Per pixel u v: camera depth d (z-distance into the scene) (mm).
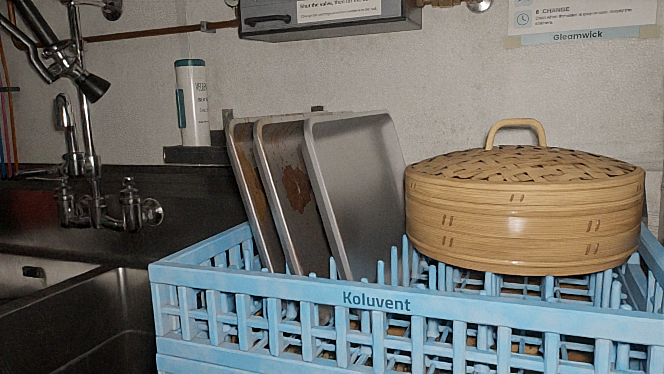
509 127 891
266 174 537
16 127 1365
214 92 1109
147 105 1185
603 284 515
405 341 437
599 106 833
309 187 665
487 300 401
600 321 368
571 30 826
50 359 1020
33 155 1360
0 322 921
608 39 811
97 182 1134
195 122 1056
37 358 993
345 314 452
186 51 1114
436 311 415
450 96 920
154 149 1200
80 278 1108
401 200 820
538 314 384
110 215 1224
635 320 360
